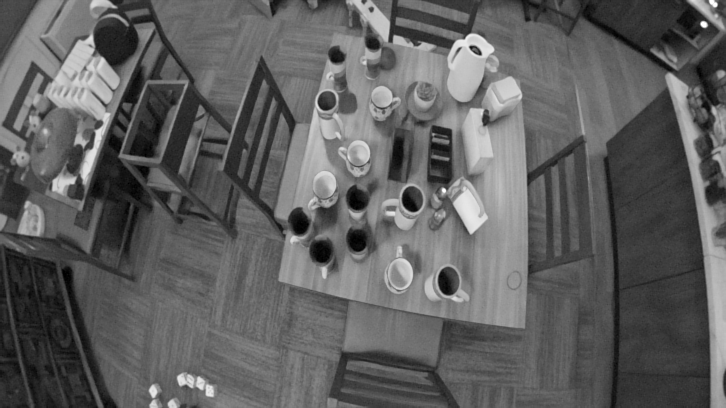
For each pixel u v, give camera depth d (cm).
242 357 152.1
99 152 102.1
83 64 116.7
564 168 109.3
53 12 159.0
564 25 237.3
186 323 154.8
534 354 157.1
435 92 103.5
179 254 165.8
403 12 129.5
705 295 88.7
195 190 177.5
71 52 119.9
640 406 116.6
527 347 158.3
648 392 113.5
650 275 131.0
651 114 138.7
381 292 92.2
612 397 146.5
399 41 189.6
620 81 224.1
